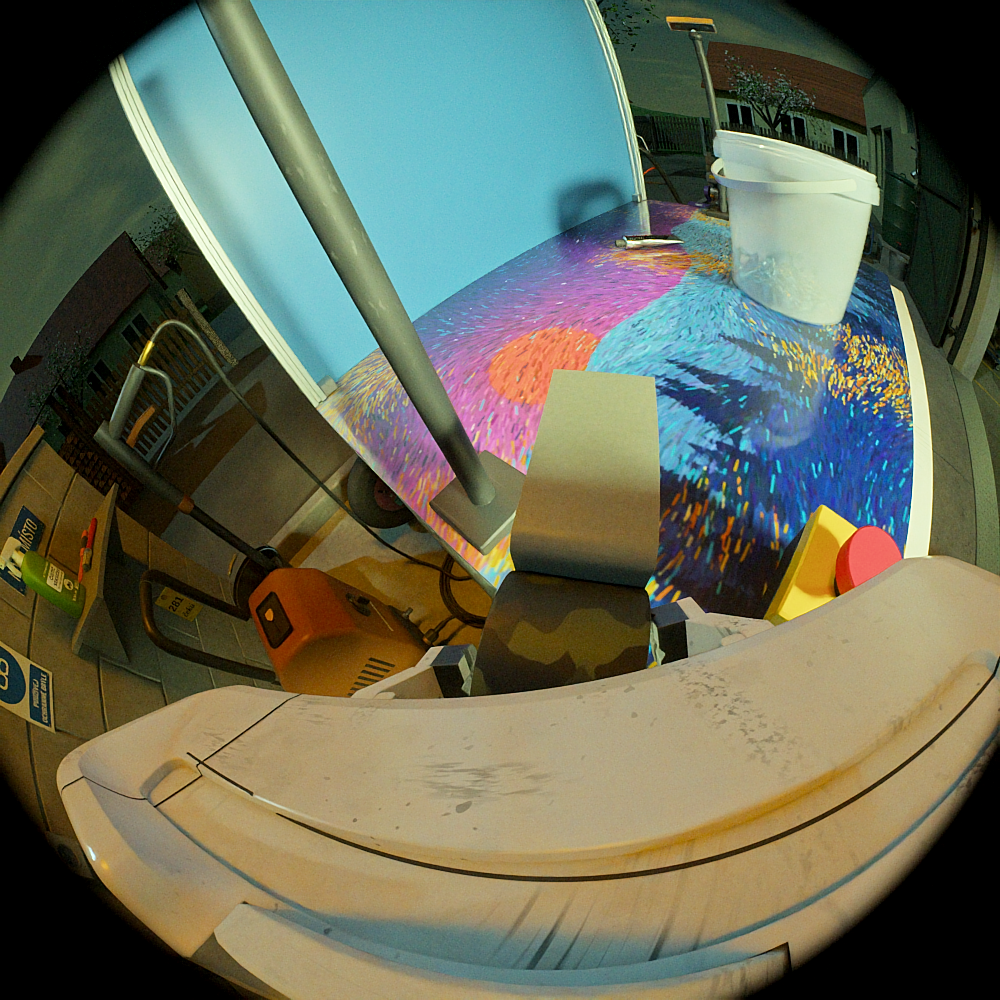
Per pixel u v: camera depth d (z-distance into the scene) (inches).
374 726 2.21
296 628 24.86
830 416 8.23
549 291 16.49
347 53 6.61
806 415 8.59
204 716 2.29
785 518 7.31
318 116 8.59
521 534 4.23
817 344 9.94
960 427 27.28
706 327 12.05
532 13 7.97
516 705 2.21
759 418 9.13
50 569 12.54
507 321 15.71
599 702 1.99
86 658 14.41
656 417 4.91
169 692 22.58
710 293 13.34
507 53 10.27
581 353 12.95
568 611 3.64
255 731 2.13
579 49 11.54
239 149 7.49
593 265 17.25
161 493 19.50
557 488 4.49
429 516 10.67
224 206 8.81
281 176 9.64
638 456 4.56
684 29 6.15
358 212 13.09
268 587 28.01
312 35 4.77
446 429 7.46
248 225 10.10
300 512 59.56
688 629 3.25
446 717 2.23
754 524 7.57
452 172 14.56
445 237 16.84
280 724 2.27
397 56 7.98
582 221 22.32
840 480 7.12
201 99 4.36
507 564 9.11
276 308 13.21
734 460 8.71
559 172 18.45
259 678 22.26
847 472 7.12
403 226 14.98
